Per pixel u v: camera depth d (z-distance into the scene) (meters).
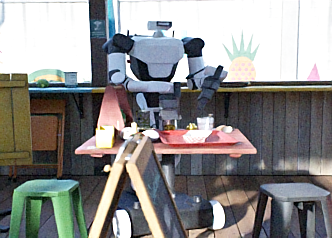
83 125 4.362
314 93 4.220
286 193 2.242
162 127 2.516
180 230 1.491
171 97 2.498
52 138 4.230
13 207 2.370
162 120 2.514
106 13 4.232
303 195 2.205
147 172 1.260
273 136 4.293
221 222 2.825
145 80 2.807
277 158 4.318
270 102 4.249
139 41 2.711
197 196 2.852
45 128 4.244
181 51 2.792
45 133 4.238
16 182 4.188
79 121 4.358
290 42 9.411
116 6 9.473
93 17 4.207
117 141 2.244
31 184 2.470
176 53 2.766
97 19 4.208
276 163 4.325
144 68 2.767
